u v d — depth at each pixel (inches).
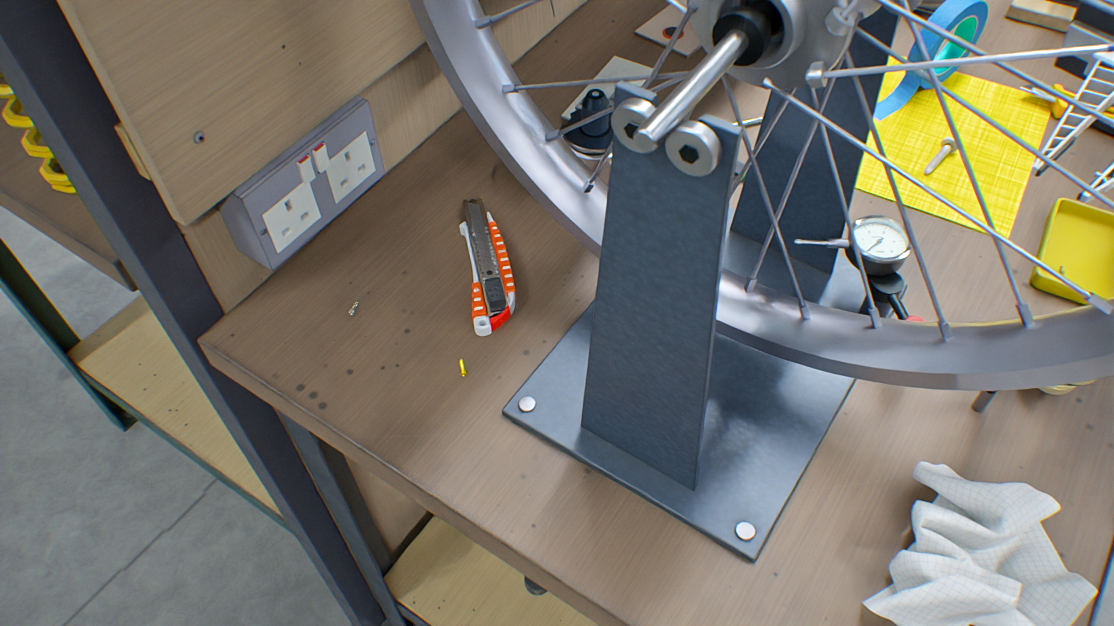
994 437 25.81
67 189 29.83
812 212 28.01
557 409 26.28
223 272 29.47
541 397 26.56
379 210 32.18
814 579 23.19
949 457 25.42
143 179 24.83
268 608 56.49
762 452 25.26
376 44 28.60
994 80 36.49
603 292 20.27
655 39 38.42
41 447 64.28
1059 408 26.41
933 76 18.22
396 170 33.54
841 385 26.67
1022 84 36.29
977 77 36.63
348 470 40.26
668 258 17.99
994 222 31.23
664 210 17.04
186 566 58.36
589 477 25.18
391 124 33.66
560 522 24.32
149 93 22.15
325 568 45.87
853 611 22.64
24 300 54.73
